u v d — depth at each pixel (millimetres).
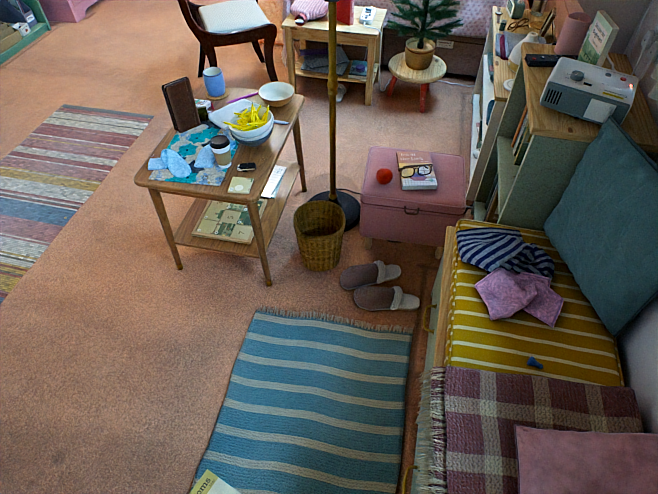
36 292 1826
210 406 1526
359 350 1652
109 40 3281
